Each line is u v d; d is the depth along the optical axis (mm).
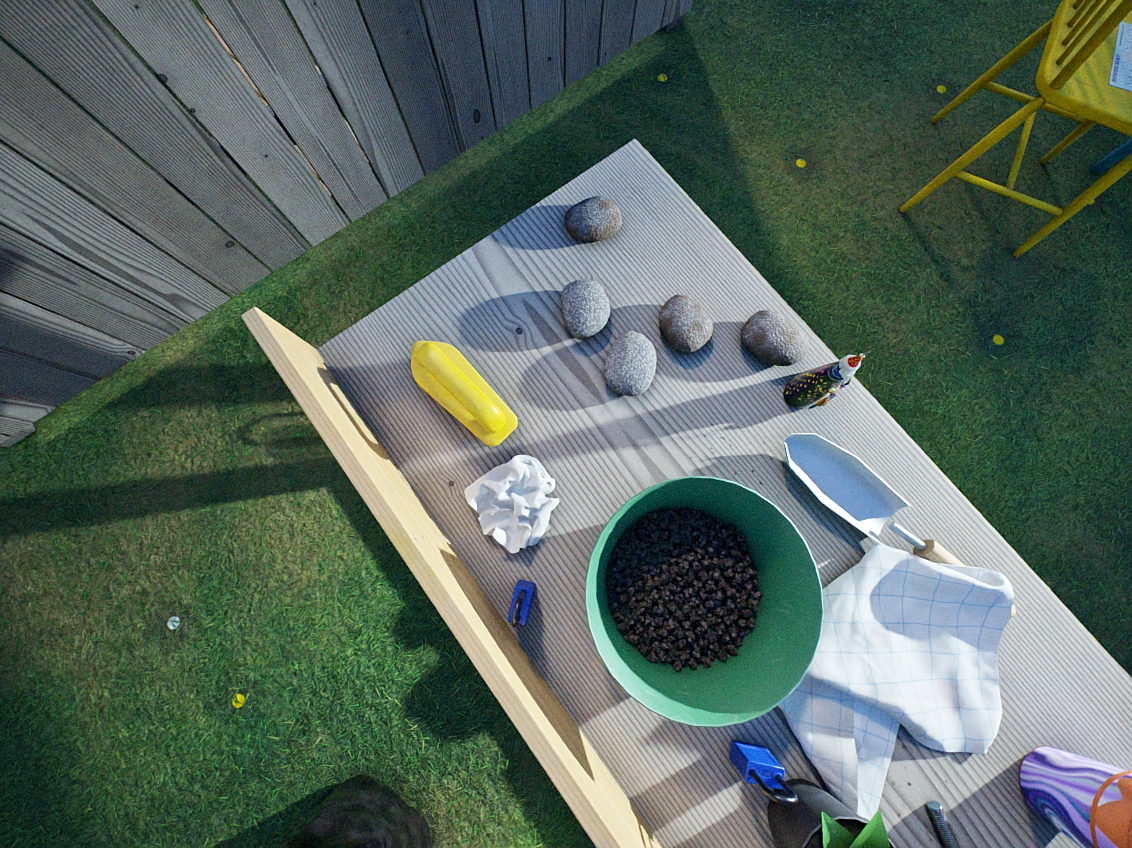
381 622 1291
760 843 483
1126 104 1117
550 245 619
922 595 514
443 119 1384
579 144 1605
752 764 458
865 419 575
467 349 589
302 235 1406
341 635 1285
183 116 977
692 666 489
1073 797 439
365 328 593
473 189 1566
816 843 417
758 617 503
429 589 417
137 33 835
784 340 559
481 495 531
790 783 488
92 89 857
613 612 518
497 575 535
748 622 500
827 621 506
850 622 502
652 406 576
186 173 1068
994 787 495
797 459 555
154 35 851
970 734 499
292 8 945
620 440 567
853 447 568
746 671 466
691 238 623
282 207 1287
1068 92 1122
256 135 1096
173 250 1194
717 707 435
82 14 776
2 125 822
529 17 1291
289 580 1312
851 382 584
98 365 1326
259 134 1099
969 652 517
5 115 815
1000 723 508
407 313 598
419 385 545
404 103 1265
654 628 515
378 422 569
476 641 408
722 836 484
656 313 601
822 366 534
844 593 514
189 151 1036
